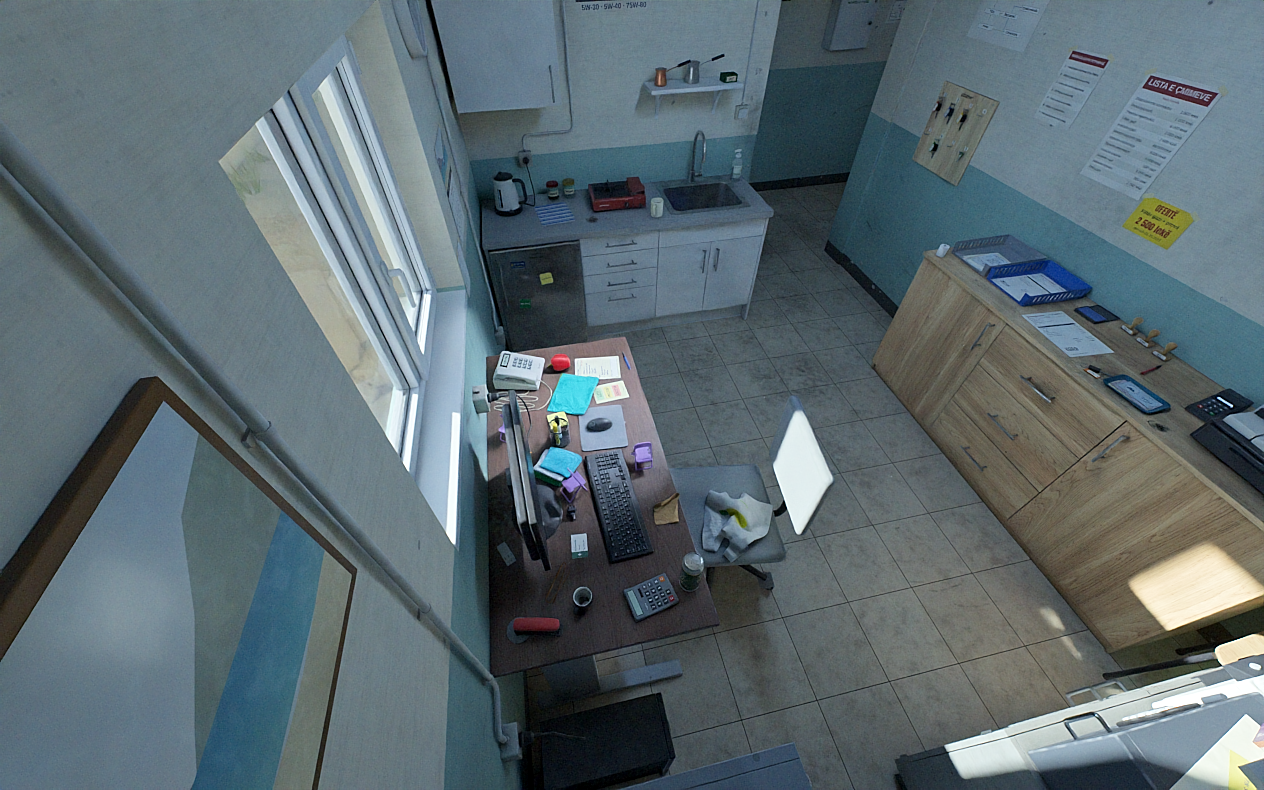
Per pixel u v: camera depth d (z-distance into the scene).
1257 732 0.977
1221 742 0.969
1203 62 1.804
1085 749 1.045
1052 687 1.960
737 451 2.805
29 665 0.261
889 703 1.929
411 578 0.885
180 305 0.432
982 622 2.136
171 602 0.355
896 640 2.090
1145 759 0.952
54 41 0.351
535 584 1.538
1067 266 2.381
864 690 1.962
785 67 4.368
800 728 1.876
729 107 3.051
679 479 2.101
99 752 0.289
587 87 2.808
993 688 1.960
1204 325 1.918
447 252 1.902
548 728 1.551
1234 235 1.796
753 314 3.706
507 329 3.219
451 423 1.518
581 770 1.476
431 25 2.273
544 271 2.953
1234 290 1.819
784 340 3.488
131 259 0.388
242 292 0.524
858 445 2.822
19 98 0.320
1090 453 1.962
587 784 1.532
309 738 0.490
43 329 0.312
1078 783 1.074
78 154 0.356
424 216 1.782
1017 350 2.200
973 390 2.468
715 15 2.682
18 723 0.252
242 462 0.457
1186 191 1.907
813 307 3.757
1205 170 1.845
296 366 0.609
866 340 3.474
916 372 2.839
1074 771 1.079
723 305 3.506
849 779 1.767
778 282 4.002
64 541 0.289
